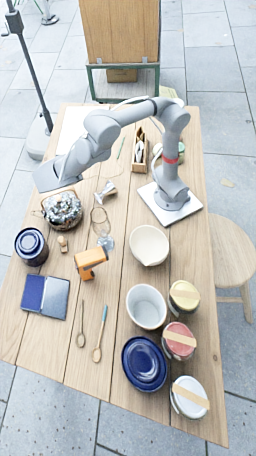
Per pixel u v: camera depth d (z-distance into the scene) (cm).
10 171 232.5
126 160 128.2
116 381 80.9
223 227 128.0
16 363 89.0
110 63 206.9
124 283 96.5
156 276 95.7
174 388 68.7
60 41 345.8
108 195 119.0
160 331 86.0
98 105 155.2
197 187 112.5
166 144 87.3
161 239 99.9
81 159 73.7
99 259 90.0
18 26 169.9
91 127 70.0
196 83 248.8
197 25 303.5
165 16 328.8
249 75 240.9
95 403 131.8
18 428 132.2
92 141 72.3
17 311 98.4
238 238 123.7
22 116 272.8
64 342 89.6
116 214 112.9
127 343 80.2
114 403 78.1
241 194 178.3
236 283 113.3
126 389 79.4
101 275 99.8
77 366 85.1
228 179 186.4
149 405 76.3
